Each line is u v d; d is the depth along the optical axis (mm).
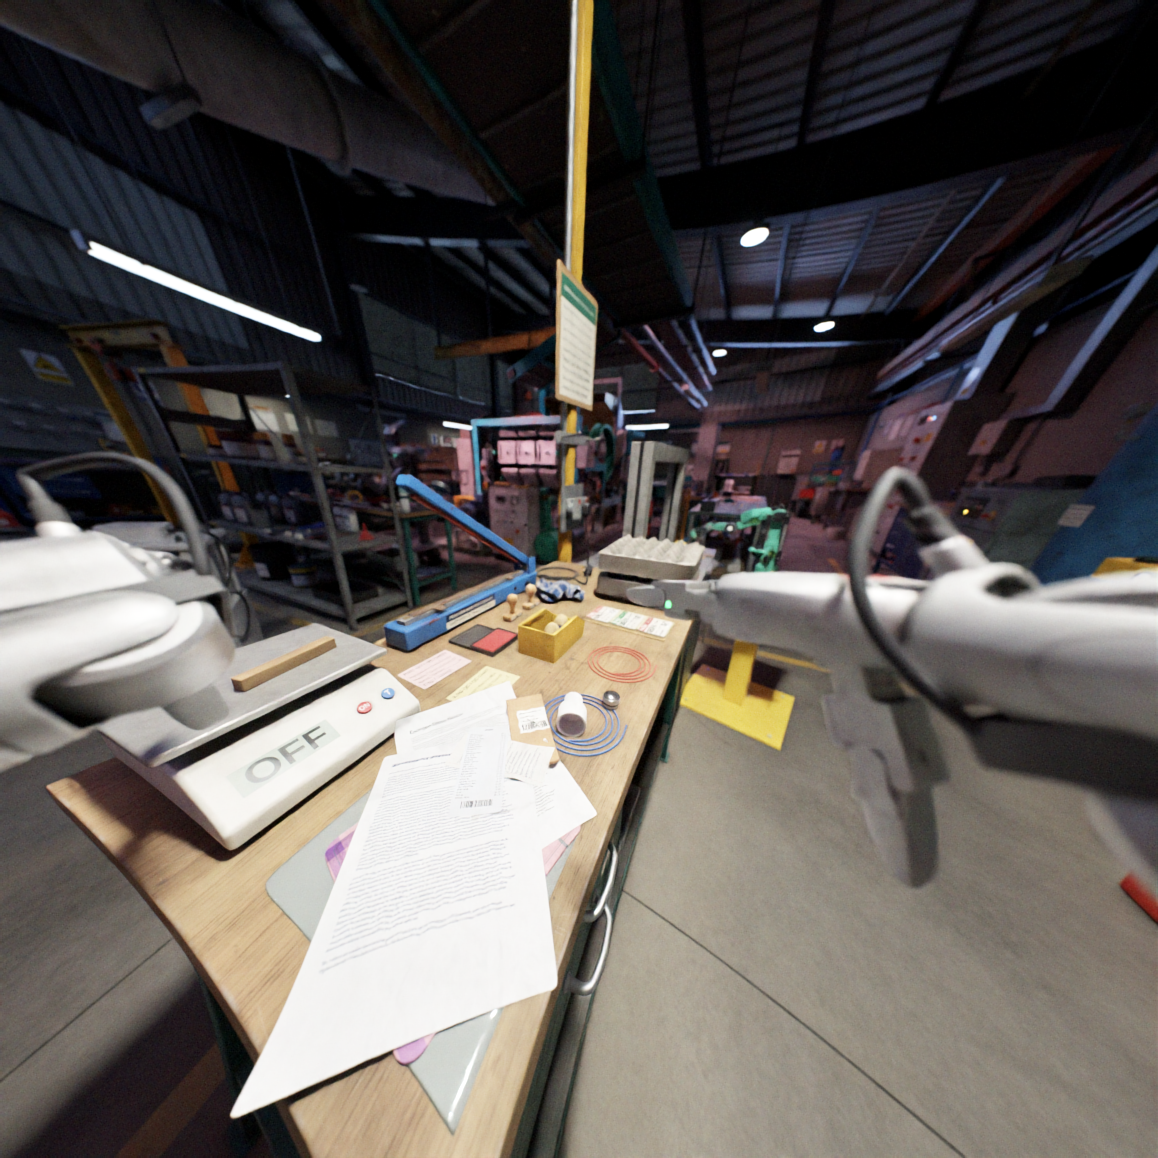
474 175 2372
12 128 5441
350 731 516
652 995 943
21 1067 942
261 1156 803
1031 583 148
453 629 926
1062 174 4714
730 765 1579
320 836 427
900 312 7821
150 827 454
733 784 1490
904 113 4407
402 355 9609
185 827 450
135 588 197
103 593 191
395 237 7195
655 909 1088
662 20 3530
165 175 6289
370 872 387
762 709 1926
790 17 3735
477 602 985
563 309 1192
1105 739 114
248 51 2271
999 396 4232
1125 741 112
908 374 6951
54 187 5633
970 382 4556
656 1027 903
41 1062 941
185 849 427
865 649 154
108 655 176
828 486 8001
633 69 4191
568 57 1118
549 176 2091
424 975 321
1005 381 4439
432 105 2064
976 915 1179
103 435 5742
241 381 2654
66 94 5704
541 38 1572
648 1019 912
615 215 2360
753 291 7934
